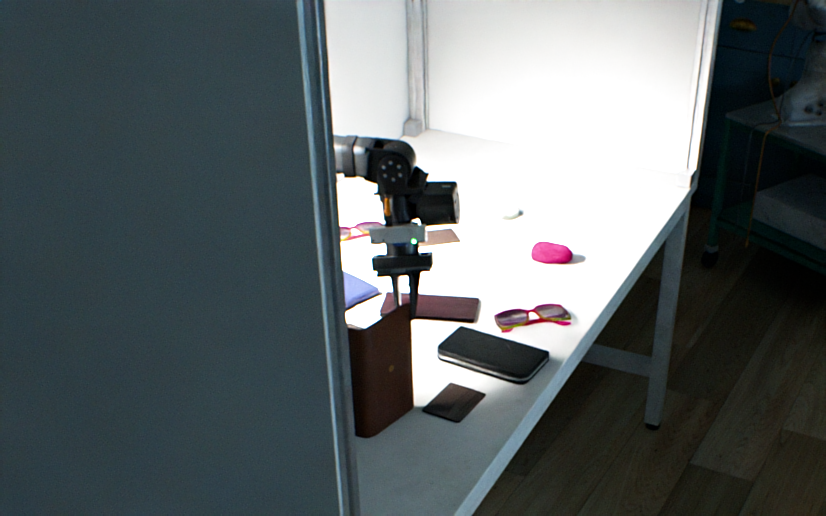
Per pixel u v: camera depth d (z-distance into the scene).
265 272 1.143
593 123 2.830
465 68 2.884
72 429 1.415
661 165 2.820
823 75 3.618
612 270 2.367
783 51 4.006
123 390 1.334
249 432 1.287
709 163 4.364
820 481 3.044
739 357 3.567
